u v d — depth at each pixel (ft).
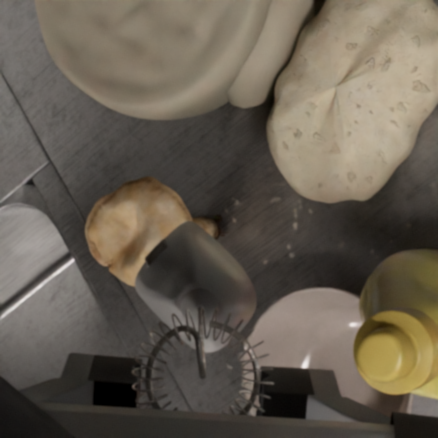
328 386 0.704
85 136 2.403
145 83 2.164
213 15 2.091
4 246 2.756
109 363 0.718
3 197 2.509
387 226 2.091
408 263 1.517
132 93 2.174
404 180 2.074
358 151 1.973
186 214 2.000
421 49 1.933
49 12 2.260
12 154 2.495
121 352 3.028
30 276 3.083
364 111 1.953
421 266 1.508
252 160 2.219
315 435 0.556
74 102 2.415
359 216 2.116
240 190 2.232
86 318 3.080
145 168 2.335
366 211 2.109
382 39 1.946
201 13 2.095
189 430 0.551
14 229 2.687
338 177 2.008
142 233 2.030
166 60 2.143
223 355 2.256
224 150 2.248
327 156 2.001
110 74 2.200
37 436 0.211
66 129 2.426
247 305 1.059
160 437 0.541
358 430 0.565
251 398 0.655
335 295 1.993
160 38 2.142
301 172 2.047
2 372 3.219
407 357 1.286
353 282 2.124
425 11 1.956
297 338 2.118
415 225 2.065
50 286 3.135
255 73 2.100
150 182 2.024
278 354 2.102
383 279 1.495
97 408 0.574
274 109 2.061
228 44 2.071
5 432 0.208
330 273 2.145
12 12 2.489
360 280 2.117
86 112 2.401
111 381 0.688
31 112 2.469
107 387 0.688
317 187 2.046
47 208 2.455
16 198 2.494
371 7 1.969
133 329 2.355
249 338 2.044
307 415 0.689
